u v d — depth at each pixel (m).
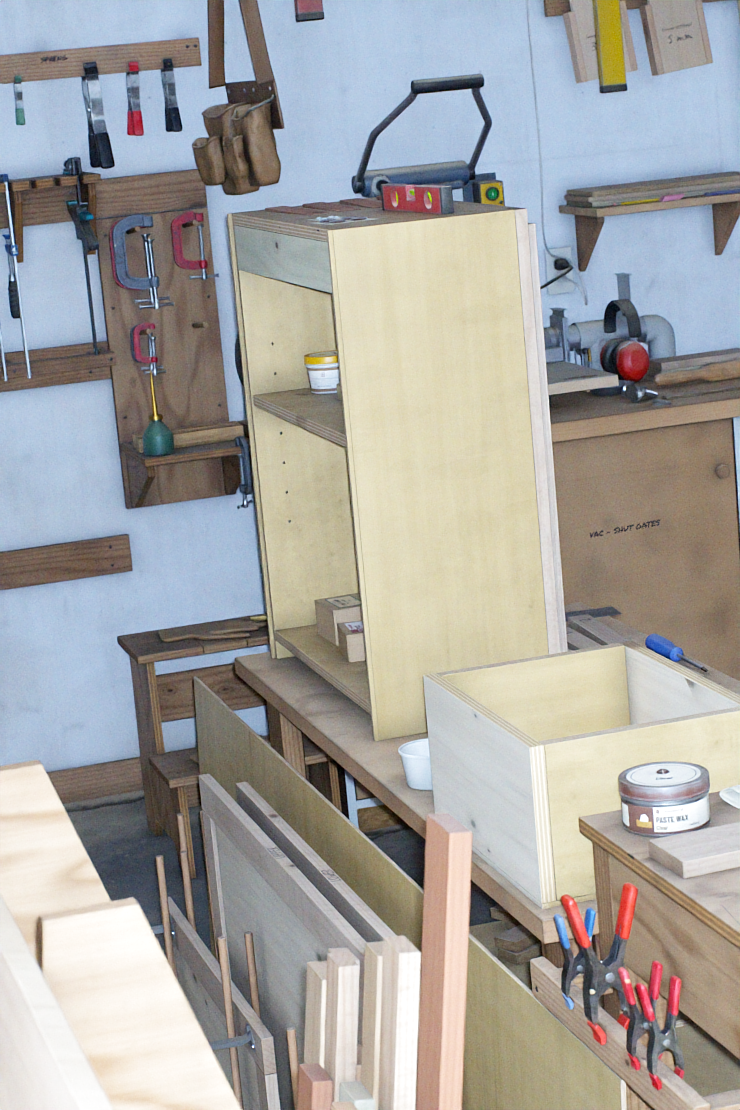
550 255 6.151
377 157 6.048
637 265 6.291
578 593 5.649
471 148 6.113
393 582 3.731
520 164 6.157
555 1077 2.877
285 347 4.233
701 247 6.334
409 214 3.782
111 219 5.866
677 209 6.298
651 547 5.682
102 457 5.974
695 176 6.224
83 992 1.803
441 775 3.310
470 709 3.148
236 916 3.987
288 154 5.982
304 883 3.513
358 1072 2.202
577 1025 2.749
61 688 6.040
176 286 5.938
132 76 5.724
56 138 5.816
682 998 2.675
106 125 5.844
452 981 1.970
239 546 6.111
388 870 3.456
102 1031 1.812
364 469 3.688
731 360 6.122
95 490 5.983
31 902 2.206
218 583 6.111
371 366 3.664
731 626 5.775
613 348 6.082
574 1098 2.822
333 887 3.493
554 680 3.363
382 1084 2.129
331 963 2.202
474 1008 3.145
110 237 5.834
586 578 5.648
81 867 2.214
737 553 5.748
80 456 5.958
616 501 5.638
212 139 5.409
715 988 2.582
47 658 6.018
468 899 1.963
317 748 5.541
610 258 6.267
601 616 4.416
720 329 6.387
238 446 5.757
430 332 3.682
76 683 6.049
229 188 5.493
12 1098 1.576
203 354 5.985
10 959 1.589
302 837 3.904
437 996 1.985
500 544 3.770
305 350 4.244
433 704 3.299
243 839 3.819
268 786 4.087
